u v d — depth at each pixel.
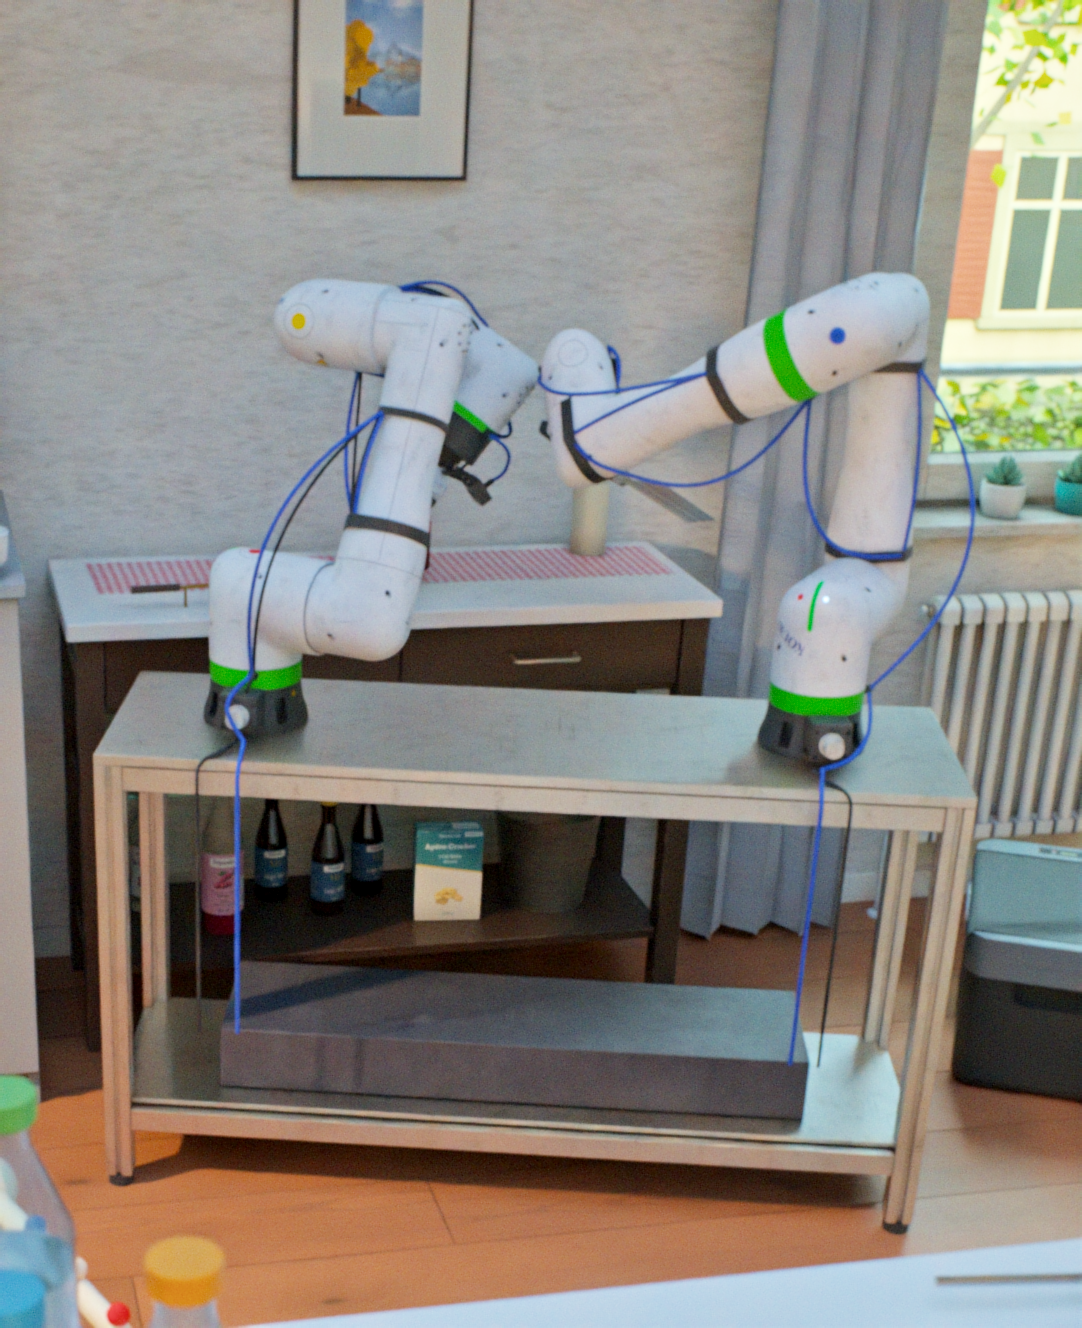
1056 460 4.166
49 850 3.952
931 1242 3.200
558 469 3.114
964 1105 3.587
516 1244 3.169
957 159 3.878
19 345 3.570
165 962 3.514
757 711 3.239
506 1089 3.248
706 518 3.356
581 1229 3.211
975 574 4.116
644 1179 3.347
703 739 3.117
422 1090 3.260
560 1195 3.298
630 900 3.949
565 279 3.716
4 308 3.541
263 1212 3.234
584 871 3.884
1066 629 4.134
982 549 4.098
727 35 3.603
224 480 3.736
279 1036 3.242
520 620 3.507
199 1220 3.209
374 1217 3.228
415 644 3.508
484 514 3.860
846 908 4.325
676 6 3.567
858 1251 3.173
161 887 3.458
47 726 3.853
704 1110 3.236
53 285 3.542
